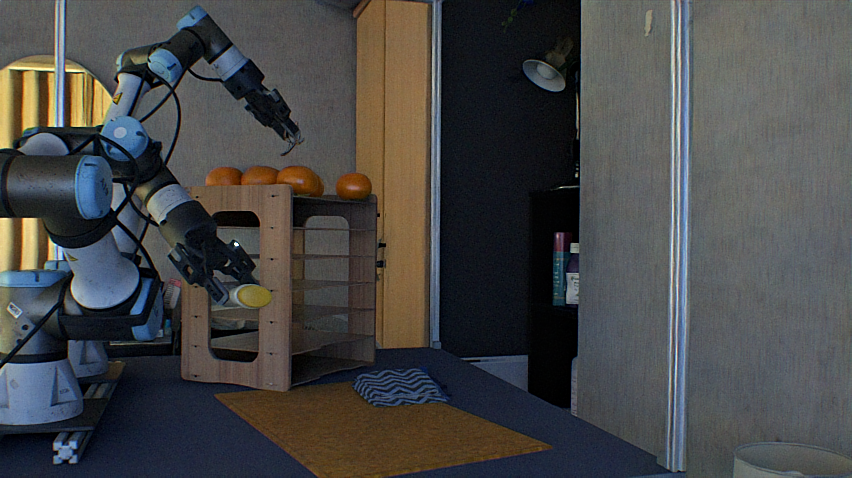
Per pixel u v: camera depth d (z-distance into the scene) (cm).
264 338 142.7
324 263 293.0
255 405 130.0
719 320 118.9
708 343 121.4
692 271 125.5
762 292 109.6
